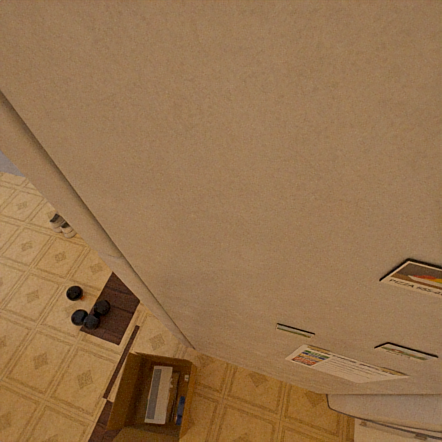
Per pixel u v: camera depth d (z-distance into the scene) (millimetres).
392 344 403
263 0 111
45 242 1950
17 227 2033
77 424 1340
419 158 147
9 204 2163
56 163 273
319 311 388
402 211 182
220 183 218
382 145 147
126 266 516
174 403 1366
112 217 340
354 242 227
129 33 139
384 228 202
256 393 1395
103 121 200
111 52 151
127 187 268
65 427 1334
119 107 184
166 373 1389
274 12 113
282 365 937
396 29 105
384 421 985
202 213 265
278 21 115
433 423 643
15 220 2070
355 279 279
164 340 1554
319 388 1171
